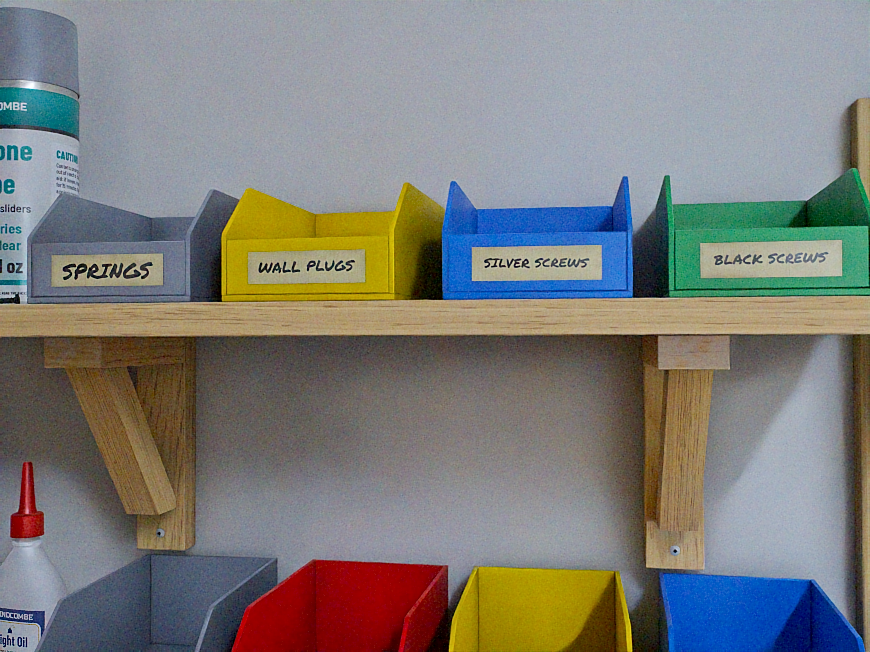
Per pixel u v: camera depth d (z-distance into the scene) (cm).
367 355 66.1
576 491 63.5
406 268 52.0
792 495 61.2
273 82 67.7
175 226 67.6
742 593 60.6
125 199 69.4
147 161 69.2
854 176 48.1
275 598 58.0
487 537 64.5
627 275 47.4
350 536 66.1
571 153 64.0
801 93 61.5
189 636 66.9
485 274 48.4
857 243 45.3
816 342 61.1
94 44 70.1
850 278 45.4
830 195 53.5
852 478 60.6
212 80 68.4
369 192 66.3
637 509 62.8
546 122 64.3
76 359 55.2
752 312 46.0
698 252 46.8
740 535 61.7
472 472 64.7
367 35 66.5
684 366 49.4
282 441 67.1
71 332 52.1
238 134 68.0
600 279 47.5
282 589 59.2
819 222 56.5
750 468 61.7
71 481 69.8
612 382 63.3
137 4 69.5
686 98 62.8
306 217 64.3
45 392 70.3
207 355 68.1
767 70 61.9
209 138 68.4
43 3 70.8
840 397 60.8
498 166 64.8
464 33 65.4
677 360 49.4
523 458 64.2
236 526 67.6
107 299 52.0
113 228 62.3
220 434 67.9
